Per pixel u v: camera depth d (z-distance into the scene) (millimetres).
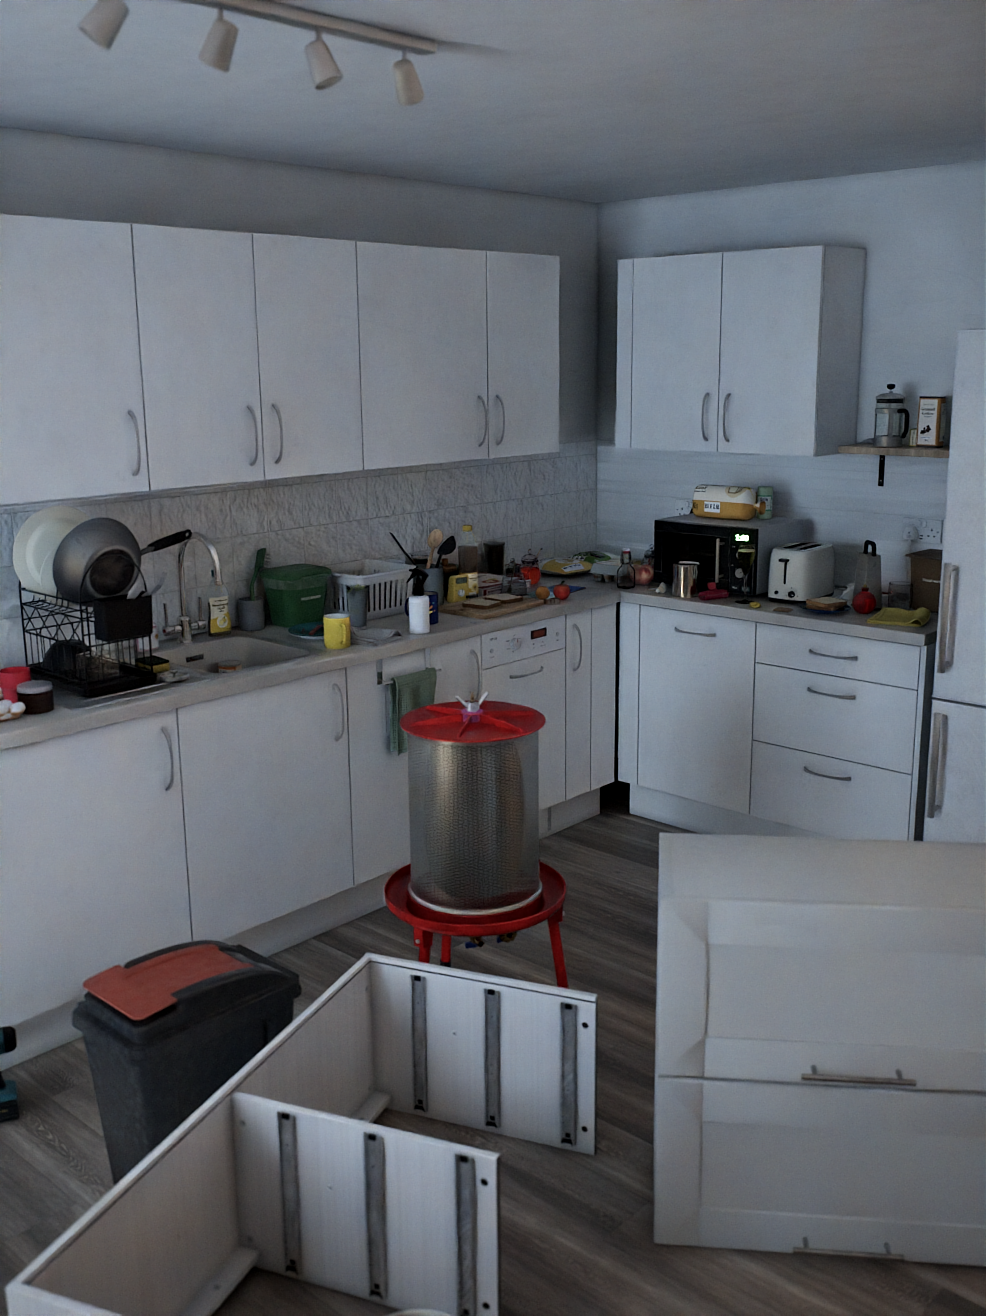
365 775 3979
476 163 4183
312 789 3825
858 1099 2479
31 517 3474
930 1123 2473
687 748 4736
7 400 3228
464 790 3245
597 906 4207
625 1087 3165
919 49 2673
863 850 2661
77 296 3328
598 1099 3116
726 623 4525
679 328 4775
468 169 4315
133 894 3407
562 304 5234
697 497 4843
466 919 3310
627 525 5485
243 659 4085
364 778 3978
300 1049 2730
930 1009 2428
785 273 4444
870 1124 2488
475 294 4405
